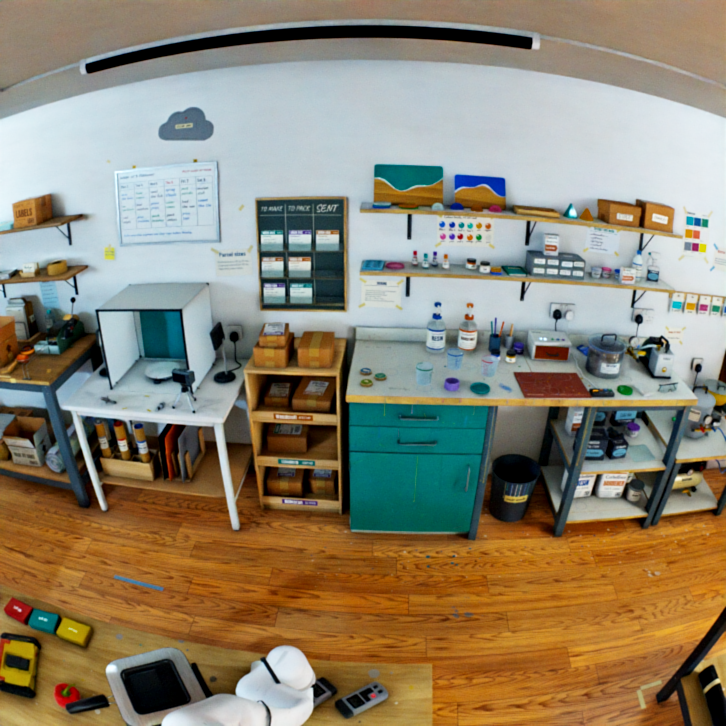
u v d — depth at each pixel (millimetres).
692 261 2647
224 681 1105
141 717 785
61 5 712
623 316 2830
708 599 2083
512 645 2079
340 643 2142
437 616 2283
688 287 2715
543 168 2534
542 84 2342
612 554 2552
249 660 1179
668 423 2839
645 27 920
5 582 2179
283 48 1900
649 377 2529
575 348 2864
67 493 2986
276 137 2564
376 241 2766
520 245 2717
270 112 2508
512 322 2898
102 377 2831
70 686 916
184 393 2678
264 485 3026
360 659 2056
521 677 1899
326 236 2748
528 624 2186
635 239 2637
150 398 2628
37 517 2731
